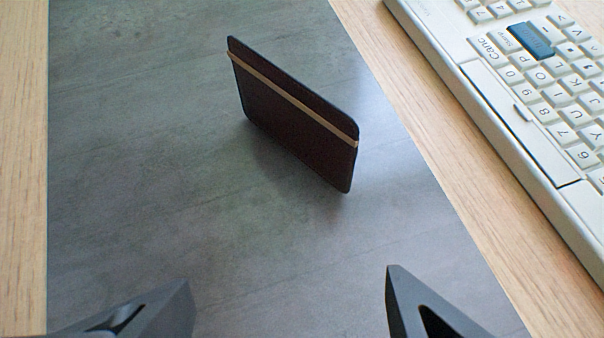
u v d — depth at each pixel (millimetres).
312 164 252
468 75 278
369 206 245
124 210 247
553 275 223
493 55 291
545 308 213
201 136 277
